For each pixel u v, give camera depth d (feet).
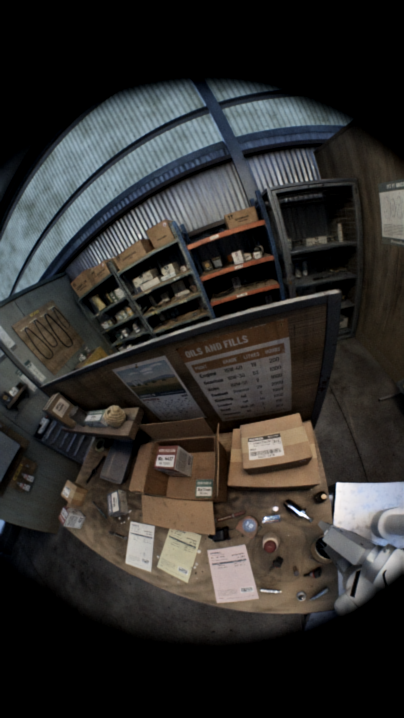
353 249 4.033
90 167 3.591
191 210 5.457
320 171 3.113
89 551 2.939
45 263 6.889
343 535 0.470
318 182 2.527
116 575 2.291
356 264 4.148
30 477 3.660
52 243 6.106
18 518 2.460
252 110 1.901
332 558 0.567
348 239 3.944
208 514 1.278
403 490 0.989
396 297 2.897
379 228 2.422
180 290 7.266
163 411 2.238
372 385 4.113
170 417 2.340
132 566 1.181
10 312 4.257
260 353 1.376
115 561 1.240
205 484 1.887
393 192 1.303
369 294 4.146
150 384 1.837
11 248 5.644
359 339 5.586
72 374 1.927
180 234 4.892
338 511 1.346
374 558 0.264
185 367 1.587
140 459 2.110
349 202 2.931
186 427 1.889
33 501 3.383
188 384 1.760
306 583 0.635
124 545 1.447
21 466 3.546
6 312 4.072
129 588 1.963
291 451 1.239
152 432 2.072
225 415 2.131
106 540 1.522
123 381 1.866
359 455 3.013
